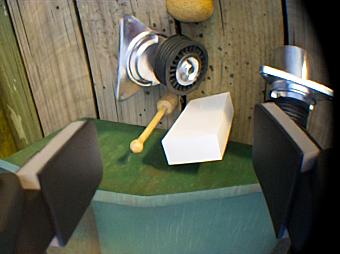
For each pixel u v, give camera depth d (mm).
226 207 302
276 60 159
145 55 233
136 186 228
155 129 323
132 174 247
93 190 82
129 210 449
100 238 562
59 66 393
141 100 329
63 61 383
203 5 179
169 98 284
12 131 577
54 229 61
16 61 450
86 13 313
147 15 263
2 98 537
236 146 243
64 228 63
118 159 277
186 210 359
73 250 510
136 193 219
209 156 191
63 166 65
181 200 187
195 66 230
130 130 334
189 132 206
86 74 368
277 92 160
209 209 326
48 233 59
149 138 305
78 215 71
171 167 241
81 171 75
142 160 265
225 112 211
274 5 151
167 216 393
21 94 489
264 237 266
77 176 72
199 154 197
